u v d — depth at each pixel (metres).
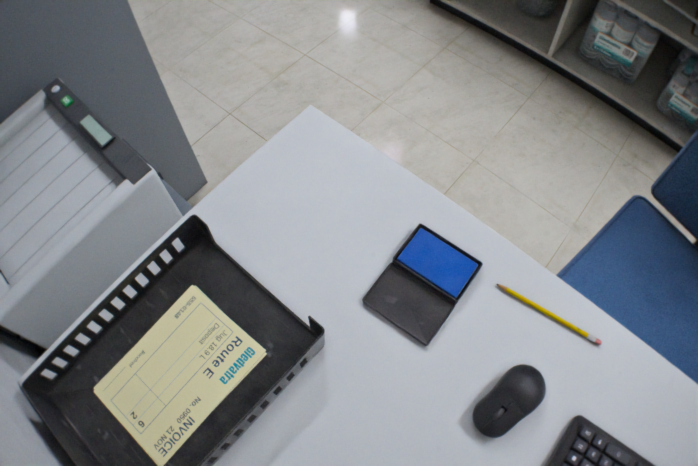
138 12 2.112
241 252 0.719
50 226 0.727
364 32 1.986
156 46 1.986
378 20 2.023
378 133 1.733
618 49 1.635
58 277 0.693
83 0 0.885
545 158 1.680
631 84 1.729
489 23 1.881
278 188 0.769
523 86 1.841
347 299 0.684
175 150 1.420
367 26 2.004
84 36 0.943
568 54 1.797
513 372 0.599
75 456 0.529
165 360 0.638
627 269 0.985
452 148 1.700
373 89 1.831
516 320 0.665
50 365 0.590
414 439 0.595
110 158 0.754
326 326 0.667
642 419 0.592
